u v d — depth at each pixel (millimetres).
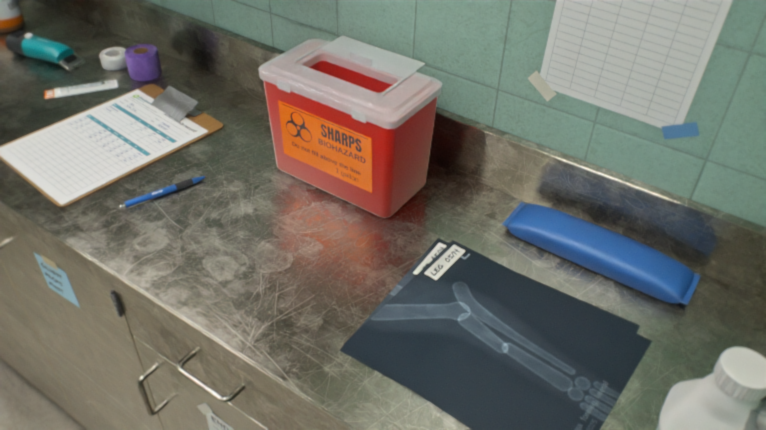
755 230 859
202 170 1098
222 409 1004
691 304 892
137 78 1317
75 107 1240
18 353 1616
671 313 879
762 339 848
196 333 849
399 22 1037
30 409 1768
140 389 1071
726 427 559
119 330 1090
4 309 1467
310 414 778
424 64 990
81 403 1509
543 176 1007
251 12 1219
